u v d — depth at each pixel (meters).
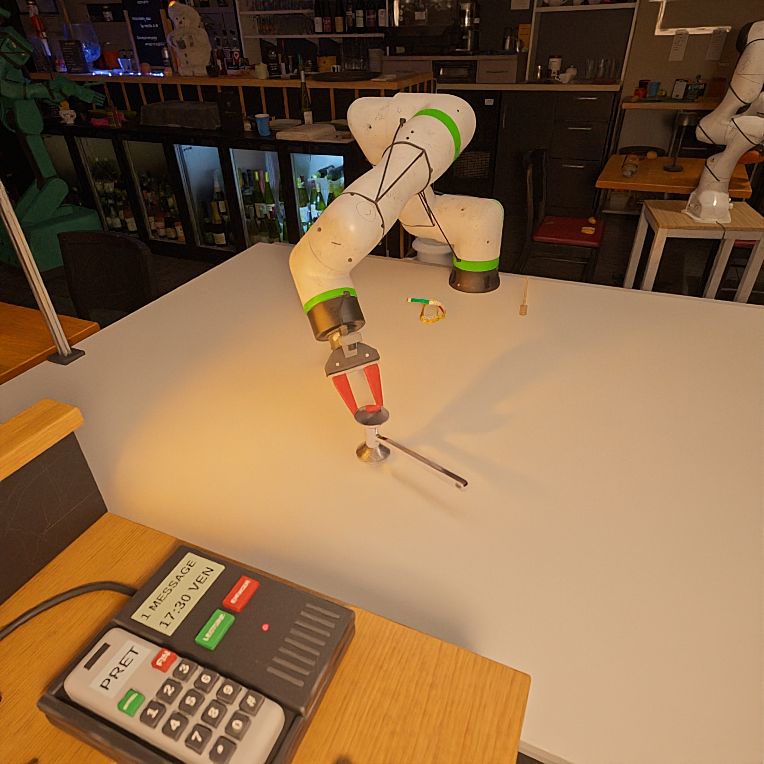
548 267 3.845
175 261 4.119
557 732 0.614
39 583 0.510
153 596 0.453
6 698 0.425
